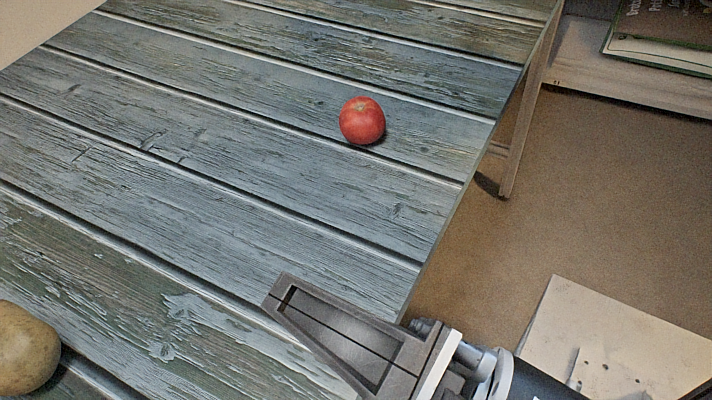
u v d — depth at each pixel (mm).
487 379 188
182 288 526
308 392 446
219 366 468
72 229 590
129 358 480
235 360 470
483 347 185
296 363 463
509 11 813
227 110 709
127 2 936
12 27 1057
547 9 807
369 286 509
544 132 1711
